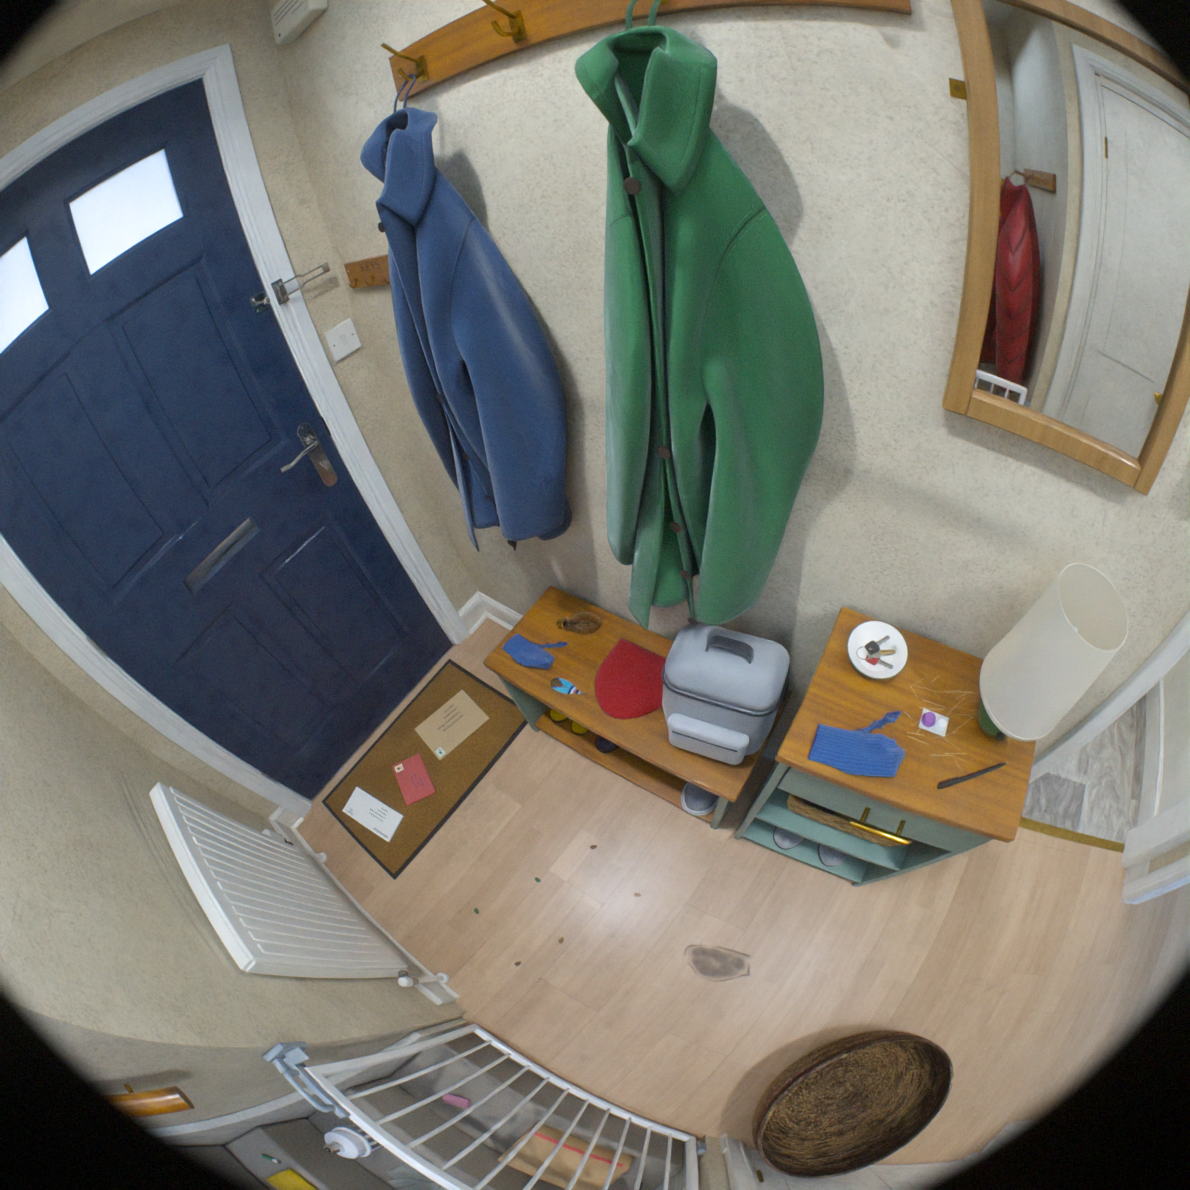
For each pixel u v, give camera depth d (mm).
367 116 617
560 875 1166
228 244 738
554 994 884
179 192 580
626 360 494
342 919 860
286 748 1270
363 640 1452
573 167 542
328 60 533
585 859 1195
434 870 1201
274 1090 257
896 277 415
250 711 1133
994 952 606
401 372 1142
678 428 548
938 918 785
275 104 634
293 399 1036
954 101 229
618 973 919
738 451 581
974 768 504
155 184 524
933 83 228
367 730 1555
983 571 561
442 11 399
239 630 1067
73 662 640
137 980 191
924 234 360
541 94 472
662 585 770
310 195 842
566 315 741
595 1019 813
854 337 498
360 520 1324
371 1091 305
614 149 391
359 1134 263
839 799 621
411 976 860
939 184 309
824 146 358
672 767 956
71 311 482
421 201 577
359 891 1142
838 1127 330
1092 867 608
